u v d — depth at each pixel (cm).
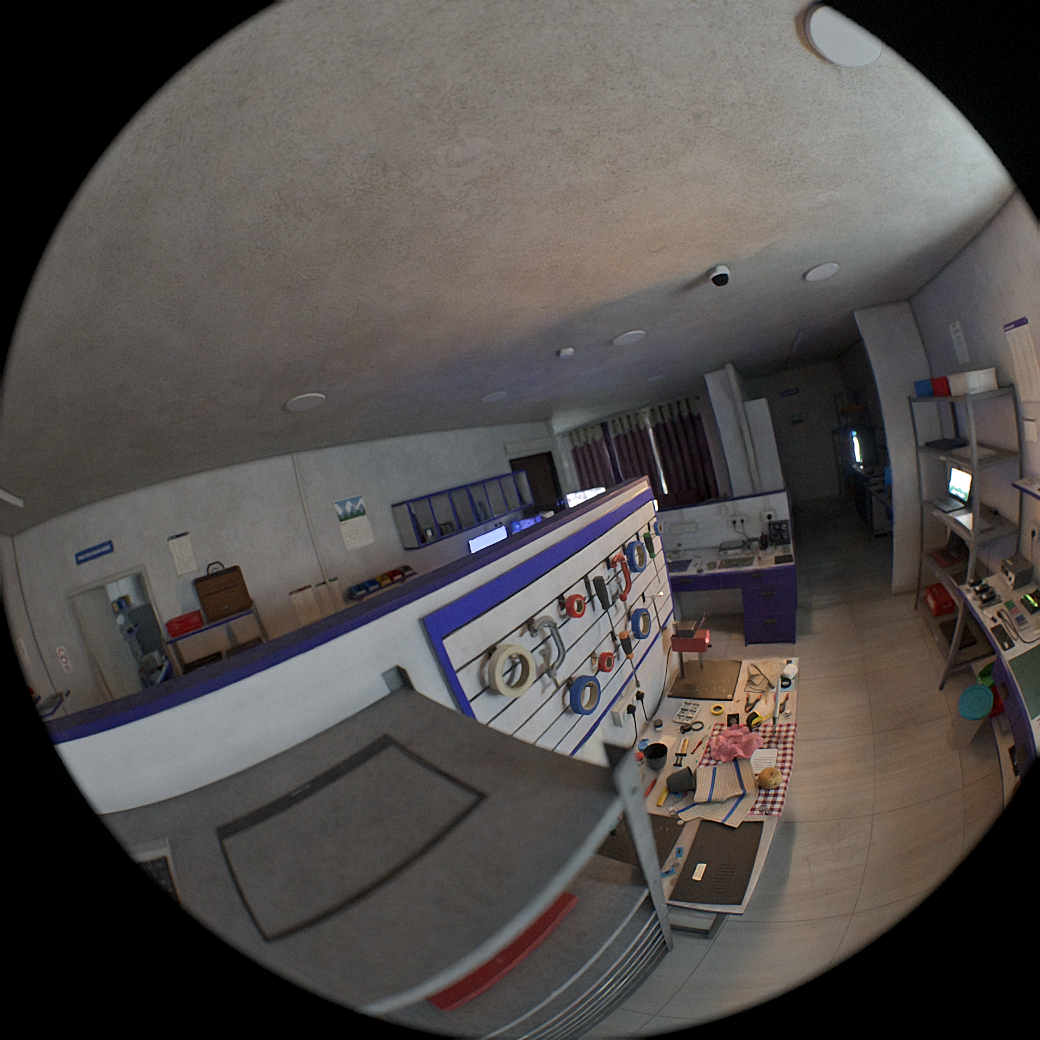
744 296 159.1
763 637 237.0
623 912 20.9
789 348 331.2
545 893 13.3
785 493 260.1
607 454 779.5
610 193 69.7
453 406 277.9
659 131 45.7
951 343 106.7
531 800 24.3
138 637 217.9
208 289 47.2
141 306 32.3
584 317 160.8
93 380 32.1
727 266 120.8
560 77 29.9
